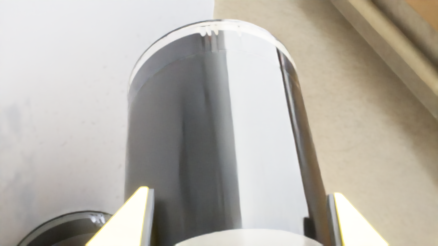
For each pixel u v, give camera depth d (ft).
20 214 1.110
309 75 2.226
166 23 1.032
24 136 1.038
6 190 1.076
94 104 1.057
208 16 1.054
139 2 0.996
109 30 1.001
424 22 2.124
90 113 1.062
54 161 1.083
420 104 2.174
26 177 1.078
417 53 2.099
